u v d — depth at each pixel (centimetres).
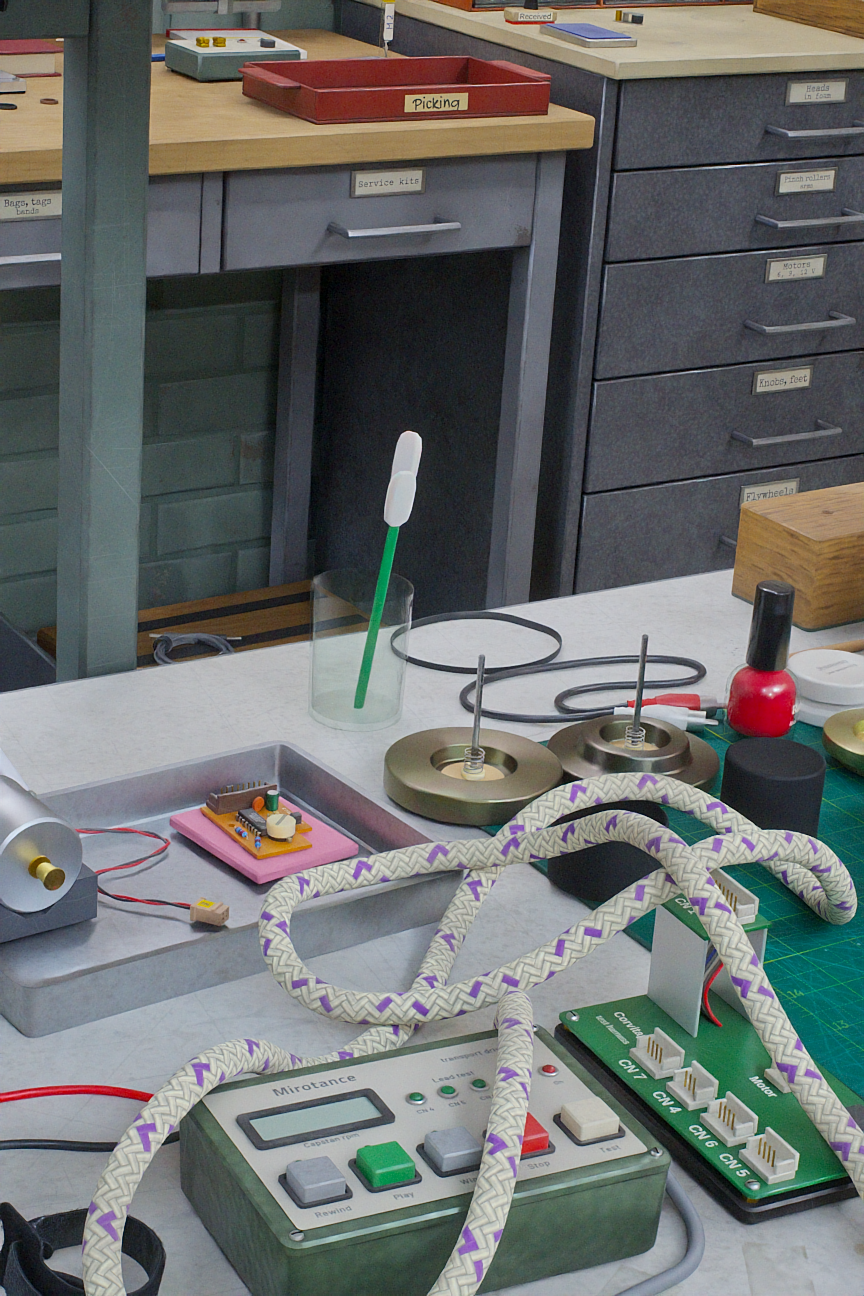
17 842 94.2
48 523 305.6
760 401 285.3
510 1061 79.7
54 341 298.0
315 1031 91.7
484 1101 80.9
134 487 118.2
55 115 239.8
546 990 95.5
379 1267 74.9
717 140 269.3
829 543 129.9
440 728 113.4
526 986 89.3
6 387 296.7
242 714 117.1
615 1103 81.3
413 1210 75.2
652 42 268.7
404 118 248.4
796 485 292.4
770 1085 87.5
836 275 284.9
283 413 310.9
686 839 107.4
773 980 96.7
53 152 227.1
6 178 225.5
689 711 117.4
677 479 282.9
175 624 288.9
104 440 116.5
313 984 90.7
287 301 306.1
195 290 305.5
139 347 115.9
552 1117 80.3
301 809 108.1
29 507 303.7
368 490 310.6
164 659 276.5
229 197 241.3
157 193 237.1
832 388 290.5
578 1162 78.0
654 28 278.0
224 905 98.2
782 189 276.1
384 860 98.0
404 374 299.8
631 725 114.6
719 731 118.1
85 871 97.3
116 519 118.3
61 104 245.0
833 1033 93.3
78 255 113.7
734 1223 82.3
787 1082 84.4
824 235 281.9
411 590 305.6
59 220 232.7
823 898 100.5
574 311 269.8
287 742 109.2
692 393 279.5
